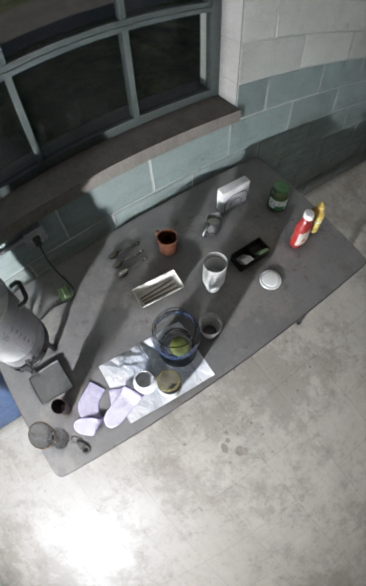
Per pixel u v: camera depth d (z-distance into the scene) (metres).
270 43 1.090
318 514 1.580
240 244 1.449
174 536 1.566
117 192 1.351
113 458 1.765
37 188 1.148
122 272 1.400
